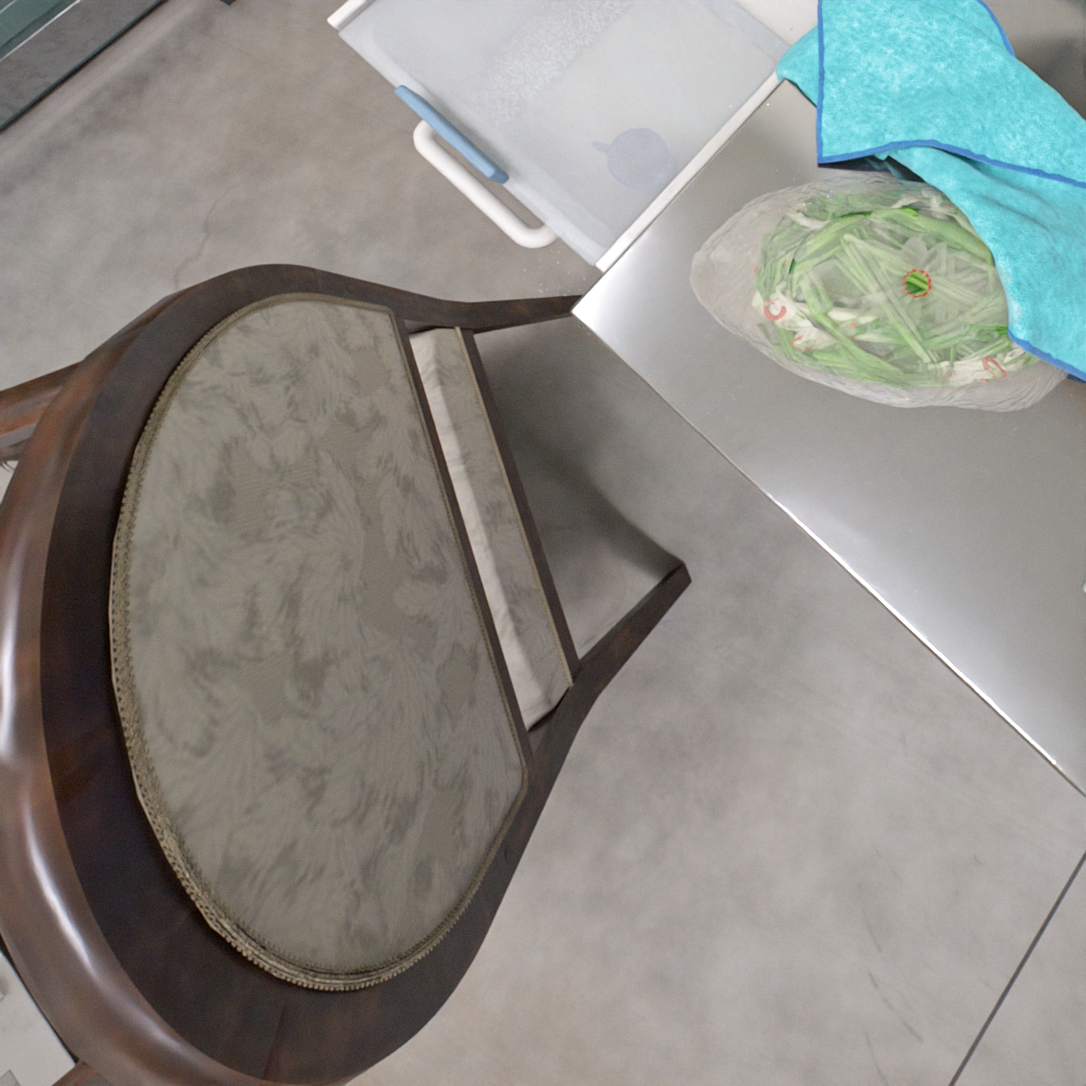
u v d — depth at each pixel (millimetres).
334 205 1314
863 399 395
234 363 469
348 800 408
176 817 312
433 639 557
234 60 1404
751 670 1089
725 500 1161
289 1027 323
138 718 314
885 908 1002
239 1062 297
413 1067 956
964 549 373
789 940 992
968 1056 955
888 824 1031
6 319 1256
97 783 289
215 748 343
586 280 1269
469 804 516
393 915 406
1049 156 420
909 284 371
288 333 541
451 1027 968
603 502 1161
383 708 468
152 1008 275
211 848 321
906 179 433
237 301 501
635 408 1204
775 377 399
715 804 1039
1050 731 348
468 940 459
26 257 1289
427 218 1305
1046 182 415
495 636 661
